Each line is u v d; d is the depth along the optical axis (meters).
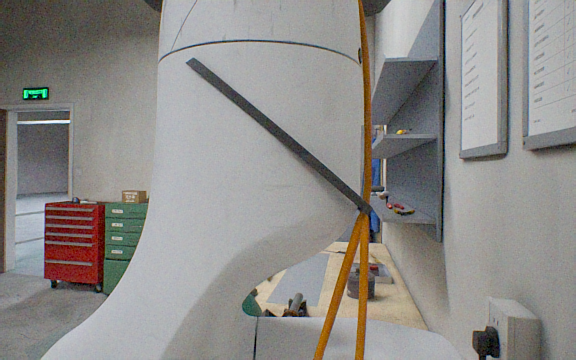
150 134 4.419
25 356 2.664
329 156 0.168
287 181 0.159
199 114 0.163
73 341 0.190
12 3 4.819
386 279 1.675
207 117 0.161
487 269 0.697
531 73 0.518
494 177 0.672
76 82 4.621
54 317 3.389
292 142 0.156
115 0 4.526
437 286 1.083
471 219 0.795
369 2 0.281
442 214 1.043
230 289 0.161
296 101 0.160
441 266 1.042
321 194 0.165
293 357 0.186
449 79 0.986
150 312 0.163
